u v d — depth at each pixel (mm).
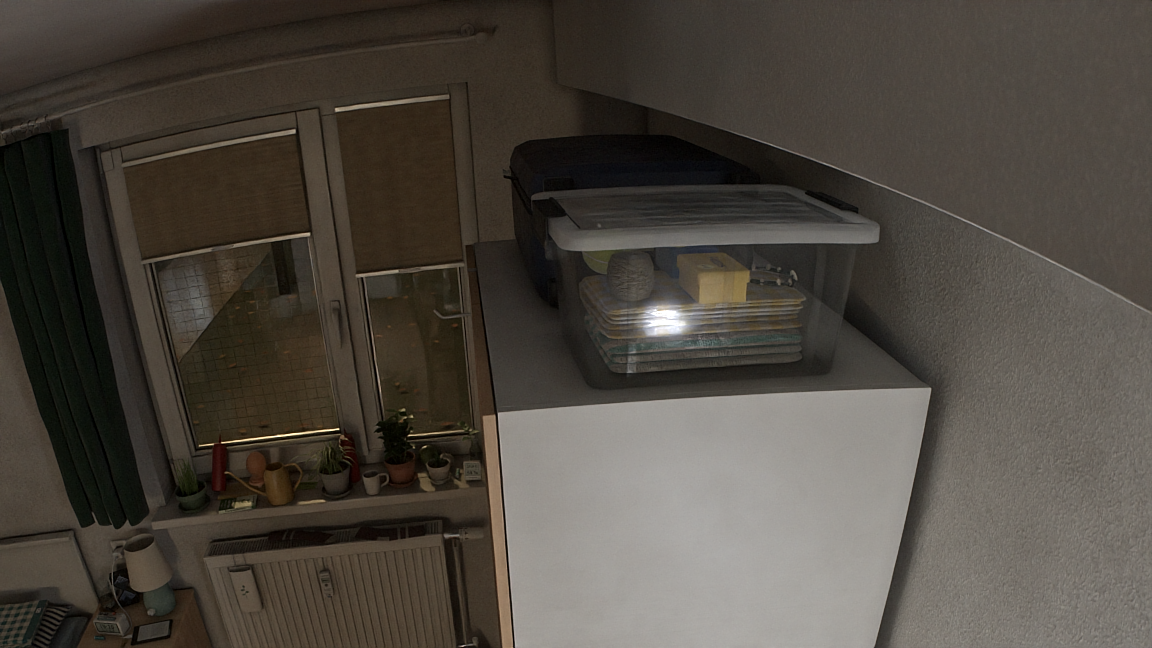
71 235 2182
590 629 1133
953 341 908
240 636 3155
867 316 1131
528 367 1049
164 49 2032
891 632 1170
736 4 745
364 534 2957
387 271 2627
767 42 691
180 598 3096
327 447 2797
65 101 2076
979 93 395
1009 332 787
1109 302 614
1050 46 322
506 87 2204
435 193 2493
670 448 979
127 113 2132
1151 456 591
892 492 1032
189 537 3034
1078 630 723
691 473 1000
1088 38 294
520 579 1077
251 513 2863
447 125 2362
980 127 404
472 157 2471
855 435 980
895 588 1146
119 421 2551
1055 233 361
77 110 1962
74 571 3036
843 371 992
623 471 994
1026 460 792
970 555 931
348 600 3084
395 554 2984
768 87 716
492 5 2054
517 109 2245
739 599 1120
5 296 2419
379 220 2534
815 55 599
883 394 949
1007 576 852
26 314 2268
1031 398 767
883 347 1097
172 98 2126
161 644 2867
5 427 2699
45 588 3072
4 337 2503
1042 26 323
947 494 973
